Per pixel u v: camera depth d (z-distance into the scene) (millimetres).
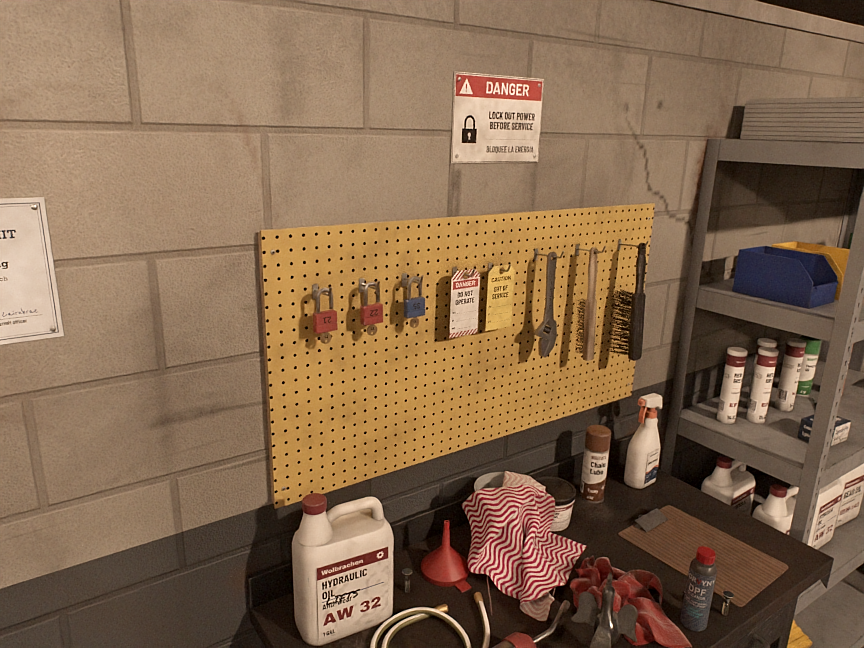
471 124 1355
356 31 1164
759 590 1420
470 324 1414
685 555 1531
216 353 1166
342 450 1353
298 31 1105
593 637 1182
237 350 1188
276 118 1121
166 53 999
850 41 2144
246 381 1213
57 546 1092
